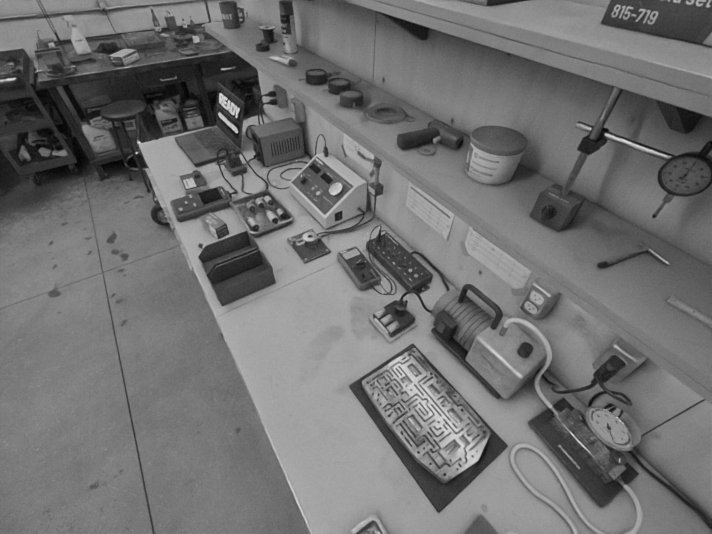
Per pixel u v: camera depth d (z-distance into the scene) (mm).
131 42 3263
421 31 867
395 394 909
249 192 1570
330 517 740
